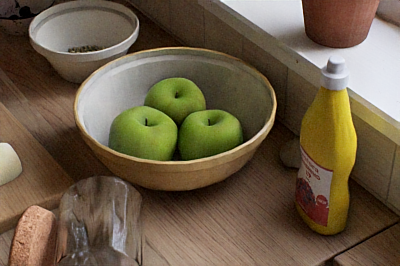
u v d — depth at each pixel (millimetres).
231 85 1116
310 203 956
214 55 1122
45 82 1253
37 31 1258
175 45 1333
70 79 1240
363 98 954
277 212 1005
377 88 969
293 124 1127
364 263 932
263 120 1039
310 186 949
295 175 1061
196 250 955
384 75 991
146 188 1047
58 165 1054
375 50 1038
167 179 954
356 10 1001
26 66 1292
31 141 1096
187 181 959
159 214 1007
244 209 1010
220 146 1002
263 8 1135
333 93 875
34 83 1251
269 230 979
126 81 1122
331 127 885
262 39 1089
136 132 991
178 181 958
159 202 1024
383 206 1009
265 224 988
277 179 1055
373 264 931
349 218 993
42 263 885
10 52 1327
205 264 937
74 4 1307
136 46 1334
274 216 999
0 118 1141
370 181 1020
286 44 1055
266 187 1043
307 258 941
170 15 1334
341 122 883
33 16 1336
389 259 936
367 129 989
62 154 1108
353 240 962
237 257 944
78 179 1064
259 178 1058
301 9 1130
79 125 989
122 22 1289
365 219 991
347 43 1039
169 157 1020
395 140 923
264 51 1128
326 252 948
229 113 1040
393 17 1096
